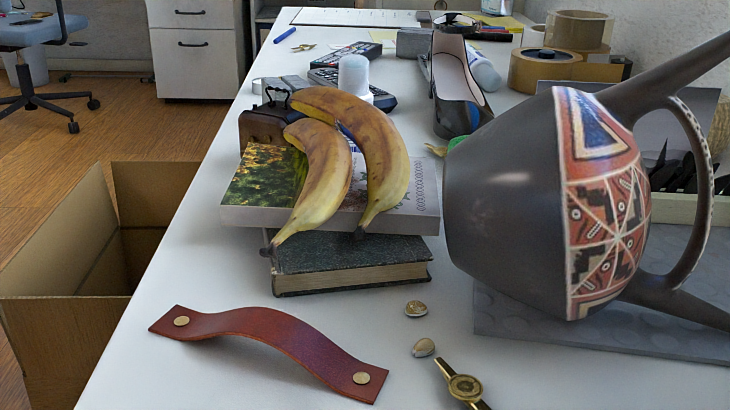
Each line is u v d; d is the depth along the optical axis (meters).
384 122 0.495
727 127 0.657
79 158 2.532
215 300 0.429
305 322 0.377
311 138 0.507
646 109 0.361
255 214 0.475
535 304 0.378
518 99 0.877
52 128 2.838
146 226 1.378
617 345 0.389
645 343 0.392
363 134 0.494
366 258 0.443
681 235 0.520
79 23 2.811
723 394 0.359
